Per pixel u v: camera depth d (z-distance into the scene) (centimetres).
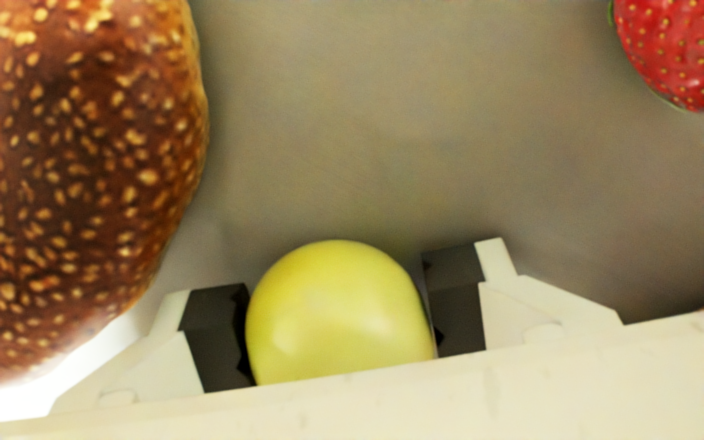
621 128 14.1
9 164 12.1
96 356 16.1
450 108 14.2
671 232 14.5
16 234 12.3
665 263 14.7
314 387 9.5
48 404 16.5
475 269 13.1
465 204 14.7
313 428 8.7
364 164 14.6
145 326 15.8
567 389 8.5
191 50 13.0
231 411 9.2
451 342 13.2
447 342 13.2
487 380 8.9
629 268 14.8
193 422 9.2
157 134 12.5
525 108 14.1
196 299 14.0
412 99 14.2
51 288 12.5
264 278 13.2
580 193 14.5
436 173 14.6
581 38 13.7
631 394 8.2
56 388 16.4
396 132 14.4
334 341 12.0
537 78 14.0
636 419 7.8
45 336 13.1
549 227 14.7
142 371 12.3
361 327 12.1
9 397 16.6
